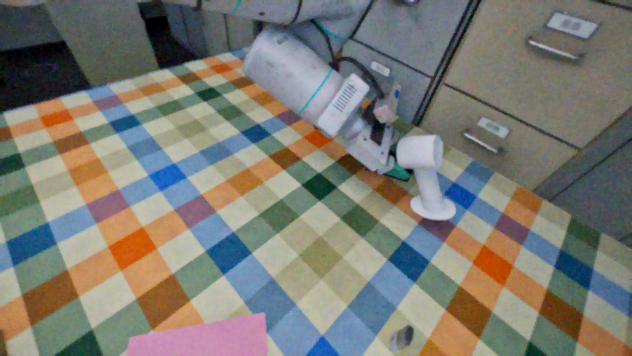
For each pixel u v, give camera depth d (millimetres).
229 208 641
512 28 714
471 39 794
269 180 712
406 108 1067
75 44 1764
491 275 587
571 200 1314
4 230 553
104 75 1968
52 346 432
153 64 2097
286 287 529
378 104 397
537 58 704
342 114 404
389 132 494
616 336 525
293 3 330
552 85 707
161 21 3402
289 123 886
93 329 452
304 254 579
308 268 559
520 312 539
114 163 701
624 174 1129
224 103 928
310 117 436
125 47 1924
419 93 997
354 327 492
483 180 789
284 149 799
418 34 901
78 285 496
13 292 478
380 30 996
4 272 499
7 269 503
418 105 1022
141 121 823
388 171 472
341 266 569
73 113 819
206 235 588
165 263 538
